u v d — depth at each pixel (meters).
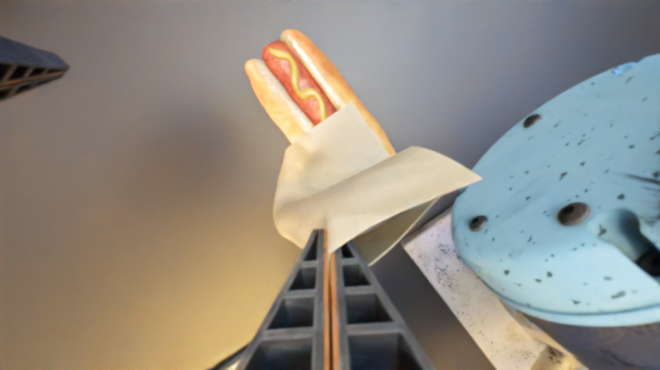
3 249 0.289
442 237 0.253
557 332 0.082
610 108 0.083
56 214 0.281
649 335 0.062
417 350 0.055
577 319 0.069
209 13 0.248
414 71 0.247
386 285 0.277
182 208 0.274
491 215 0.095
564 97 0.108
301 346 0.060
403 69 0.248
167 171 0.270
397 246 0.271
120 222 0.279
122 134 0.267
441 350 0.284
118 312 0.293
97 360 0.303
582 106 0.095
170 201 0.274
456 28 0.241
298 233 0.135
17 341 0.304
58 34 0.256
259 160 0.265
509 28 0.239
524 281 0.073
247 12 0.247
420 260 0.257
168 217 0.276
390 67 0.248
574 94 0.104
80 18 0.253
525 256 0.072
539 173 0.089
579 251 0.062
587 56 0.240
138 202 0.276
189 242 0.279
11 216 0.283
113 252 0.284
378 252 0.119
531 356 0.265
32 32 0.257
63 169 0.274
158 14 0.250
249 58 0.252
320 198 0.128
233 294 0.285
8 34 0.258
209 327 0.291
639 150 0.066
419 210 0.162
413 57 0.246
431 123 0.253
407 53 0.246
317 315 0.063
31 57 0.134
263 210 0.271
